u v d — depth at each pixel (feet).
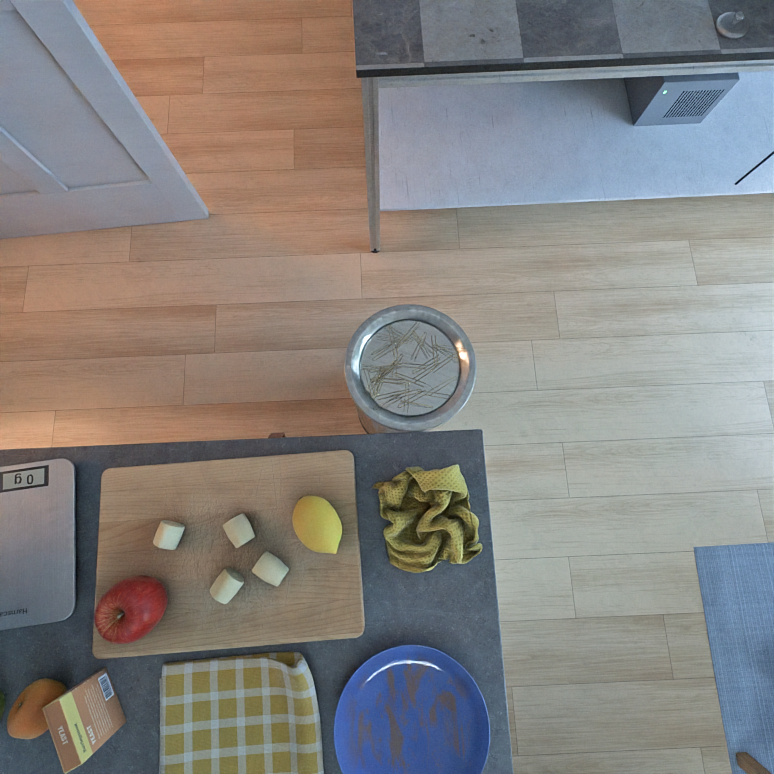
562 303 5.544
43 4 3.138
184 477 2.084
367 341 3.431
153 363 5.391
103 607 1.763
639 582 4.865
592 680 4.666
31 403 5.290
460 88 5.310
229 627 1.949
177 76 6.262
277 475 2.085
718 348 5.419
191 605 1.968
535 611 4.806
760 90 5.297
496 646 1.997
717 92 4.772
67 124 4.185
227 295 5.573
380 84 3.244
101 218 5.526
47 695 1.826
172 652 1.930
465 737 1.896
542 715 4.599
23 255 5.691
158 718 1.940
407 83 3.247
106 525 2.039
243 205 5.836
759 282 5.598
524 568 4.897
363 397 3.294
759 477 5.098
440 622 2.018
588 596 4.836
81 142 4.408
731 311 5.518
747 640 4.728
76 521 2.112
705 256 5.674
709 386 5.321
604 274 5.624
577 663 4.700
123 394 5.311
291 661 1.973
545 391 5.311
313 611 1.962
